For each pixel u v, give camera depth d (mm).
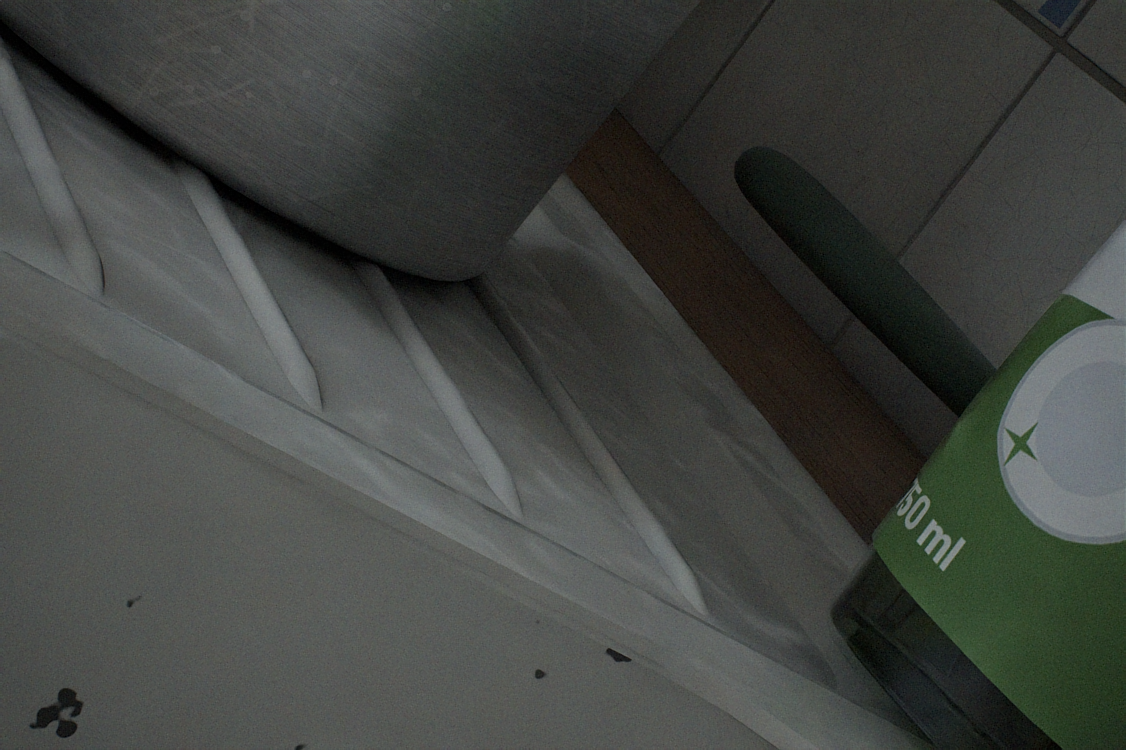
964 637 550
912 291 774
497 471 552
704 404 701
